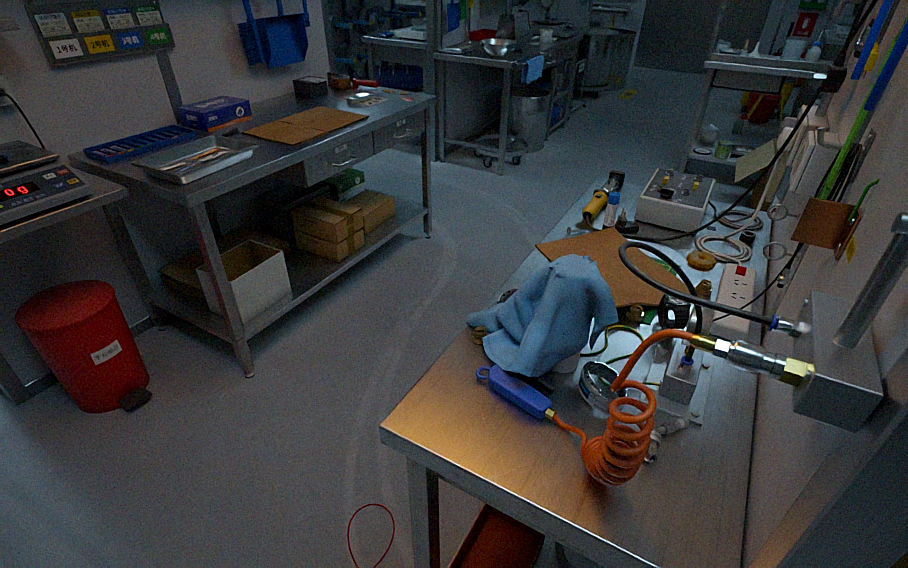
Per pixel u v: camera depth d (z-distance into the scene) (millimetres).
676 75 6668
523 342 745
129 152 1686
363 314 2266
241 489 1533
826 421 384
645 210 1199
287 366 1981
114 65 1744
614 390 505
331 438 1695
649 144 4295
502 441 677
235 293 1802
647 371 794
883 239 467
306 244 2314
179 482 1550
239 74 2178
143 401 1820
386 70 5318
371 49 3721
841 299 450
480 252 2740
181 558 1359
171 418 1757
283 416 1771
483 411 721
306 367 1978
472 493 782
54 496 1505
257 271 1868
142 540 1398
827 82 823
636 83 6239
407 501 1507
